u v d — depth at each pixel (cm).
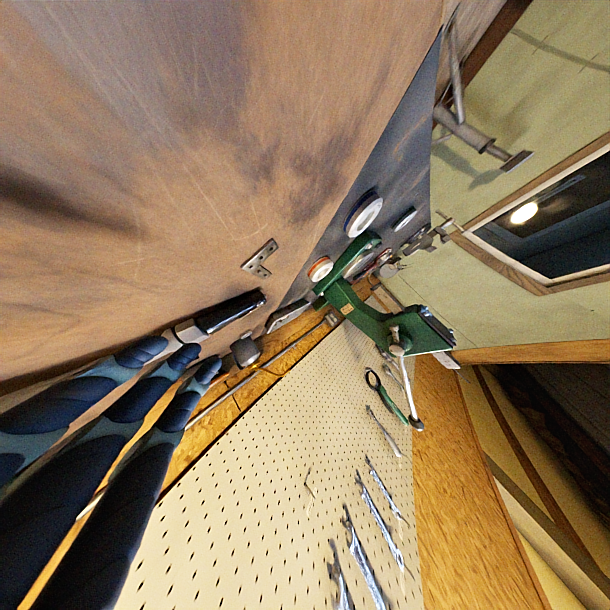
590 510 156.3
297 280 34.0
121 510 5.1
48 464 5.3
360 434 65.3
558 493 148.5
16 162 6.9
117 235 9.4
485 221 139.2
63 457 5.3
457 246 150.7
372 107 12.6
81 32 6.0
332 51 9.2
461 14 103.9
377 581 48.3
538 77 116.9
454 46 103.9
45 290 10.3
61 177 7.4
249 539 39.4
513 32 119.3
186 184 9.1
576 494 160.7
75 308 11.9
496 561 73.0
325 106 10.5
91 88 6.5
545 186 123.3
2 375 14.2
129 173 7.9
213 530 37.6
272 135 9.7
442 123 121.8
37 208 7.8
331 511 48.7
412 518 60.3
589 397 243.0
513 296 143.3
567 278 130.3
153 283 13.0
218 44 7.1
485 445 137.1
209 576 35.9
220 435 45.8
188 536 36.2
